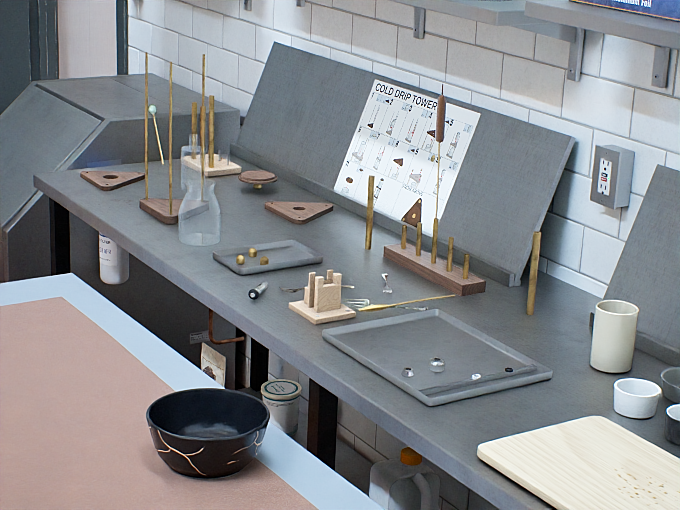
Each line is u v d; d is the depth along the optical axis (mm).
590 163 2753
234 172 3538
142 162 3618
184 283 2765
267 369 3948
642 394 2234
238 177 3405
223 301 2626
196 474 2144
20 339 2683
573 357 2424
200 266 2818
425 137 3108
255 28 3867
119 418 2357
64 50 5734
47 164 3758
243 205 3266
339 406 3739
